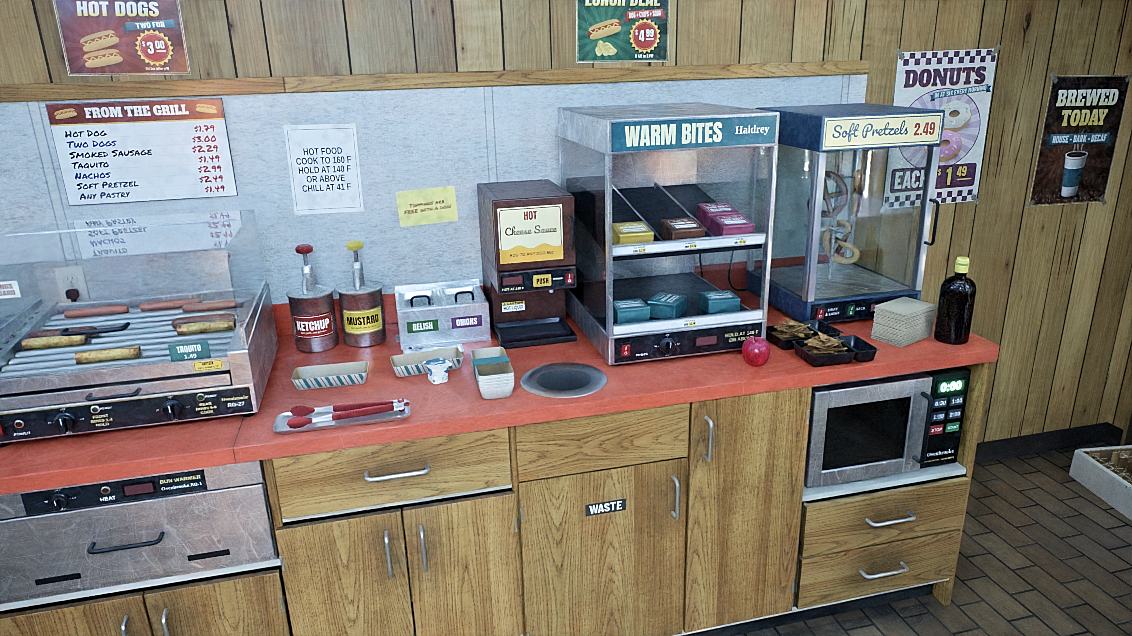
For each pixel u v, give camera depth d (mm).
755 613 2245
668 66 2419
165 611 1772
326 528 1820
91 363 1737
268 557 1828
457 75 2270
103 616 1751
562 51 2341
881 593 2377
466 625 2006
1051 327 3171
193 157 2167
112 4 2016
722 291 2214
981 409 2242
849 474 2214
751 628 2369
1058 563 2654
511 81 2314
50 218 2133
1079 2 2730
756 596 2225
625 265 2526
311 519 1967
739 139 1942
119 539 1703
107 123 2088
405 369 2033
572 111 2160
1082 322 3204
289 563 1825
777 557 2199
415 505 1995
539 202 2101
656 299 2155
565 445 1911
